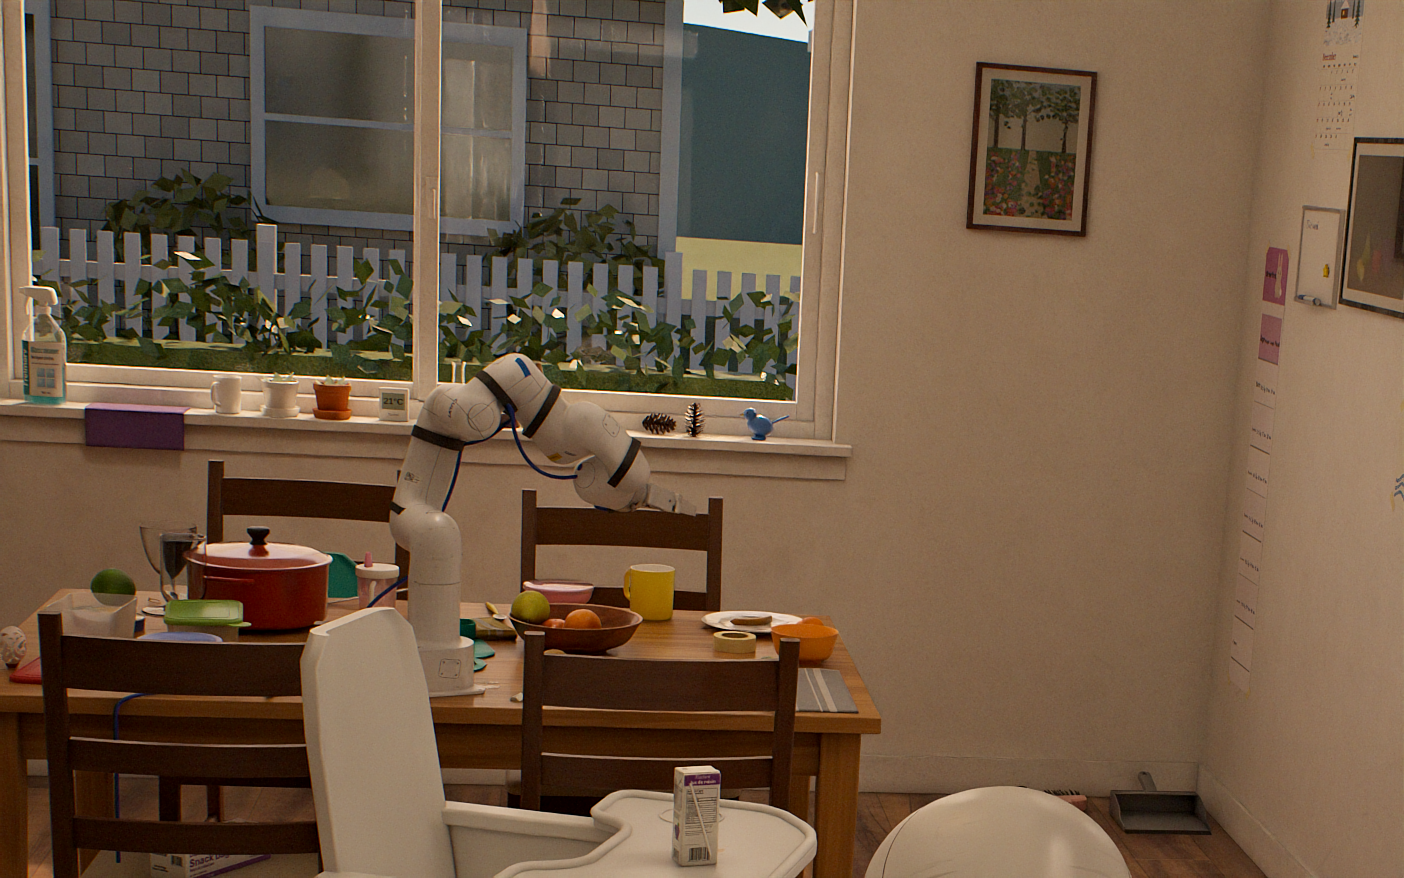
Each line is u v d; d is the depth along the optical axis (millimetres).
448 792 6023
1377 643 5123
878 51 5877
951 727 6339
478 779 6109
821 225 6040
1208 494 6322
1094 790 6448
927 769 6340
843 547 6162
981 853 658
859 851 5793
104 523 5788
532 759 3521
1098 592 6328
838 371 6049
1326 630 5469
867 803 6219
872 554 6182
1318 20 5635
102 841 3474
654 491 3995
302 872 3773
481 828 3218
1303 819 5606
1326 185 5546
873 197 5961
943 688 6308
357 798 3004
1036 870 657
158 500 5800
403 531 3805
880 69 5888
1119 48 5991
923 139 5950
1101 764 6434
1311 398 5620
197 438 5770
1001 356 6122
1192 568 6363
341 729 2970
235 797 5839
